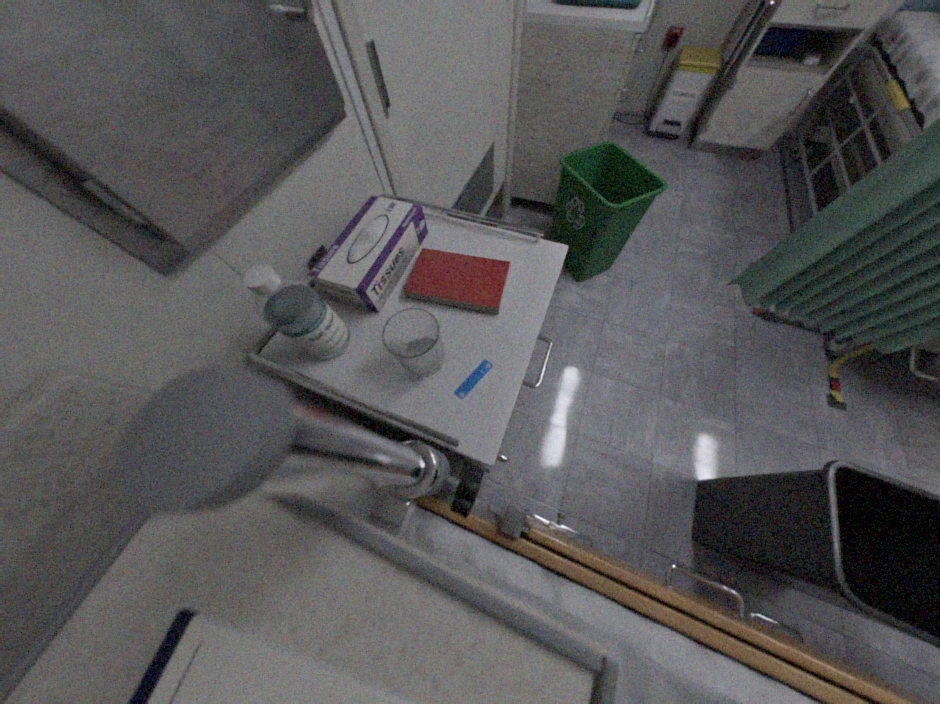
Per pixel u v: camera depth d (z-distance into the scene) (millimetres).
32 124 212
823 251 755
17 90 202
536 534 504
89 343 302
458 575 209
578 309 1459
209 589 209
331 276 468
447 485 315
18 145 228
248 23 309
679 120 1996
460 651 188
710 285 1494
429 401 430
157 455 68
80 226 272
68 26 213
